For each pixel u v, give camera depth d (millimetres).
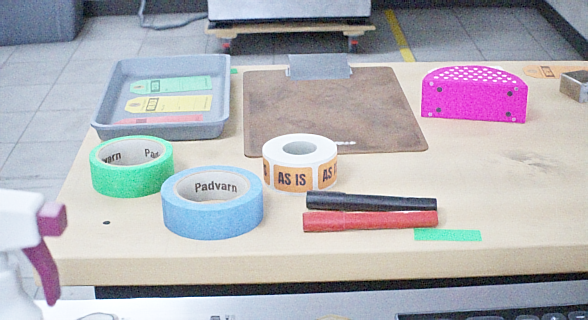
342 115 1230
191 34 4689
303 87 1331
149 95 1315
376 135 1167
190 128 1156
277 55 4338
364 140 1153
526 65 1415
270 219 977
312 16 4228
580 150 1120
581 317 774
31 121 3664
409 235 939
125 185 1021
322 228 943
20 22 4576
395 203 975
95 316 747
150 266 920
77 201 1025
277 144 1057
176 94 1316
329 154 1028
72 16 4589
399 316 787
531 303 800
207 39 4601
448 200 1007
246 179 984
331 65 1377
